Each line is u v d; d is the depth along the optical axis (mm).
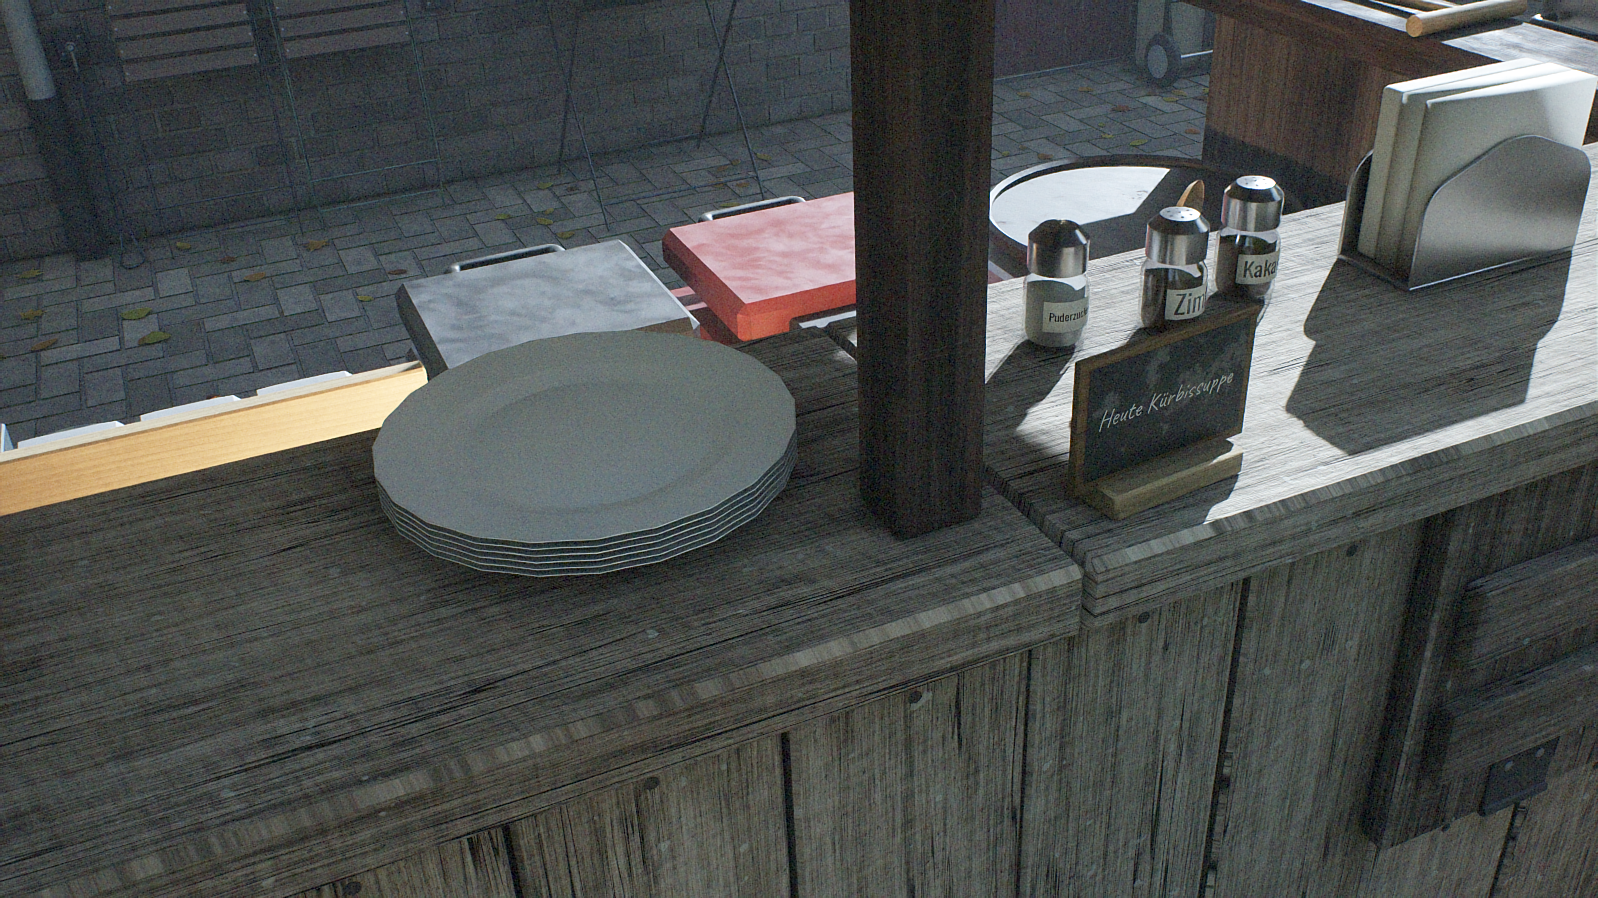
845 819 807
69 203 4340
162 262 4405
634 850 753
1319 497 772
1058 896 927
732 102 5202
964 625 702
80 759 628
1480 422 826
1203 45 5959
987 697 810
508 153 4945
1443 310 951
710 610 702
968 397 717
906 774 811
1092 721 861
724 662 668
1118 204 1737
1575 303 952
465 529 712
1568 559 923
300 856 601
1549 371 874
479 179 4934
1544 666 985
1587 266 1000
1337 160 1750
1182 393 760
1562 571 916
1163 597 754
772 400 815
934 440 721
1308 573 878
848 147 5064
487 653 680
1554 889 1210
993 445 825
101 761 626
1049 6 5613
